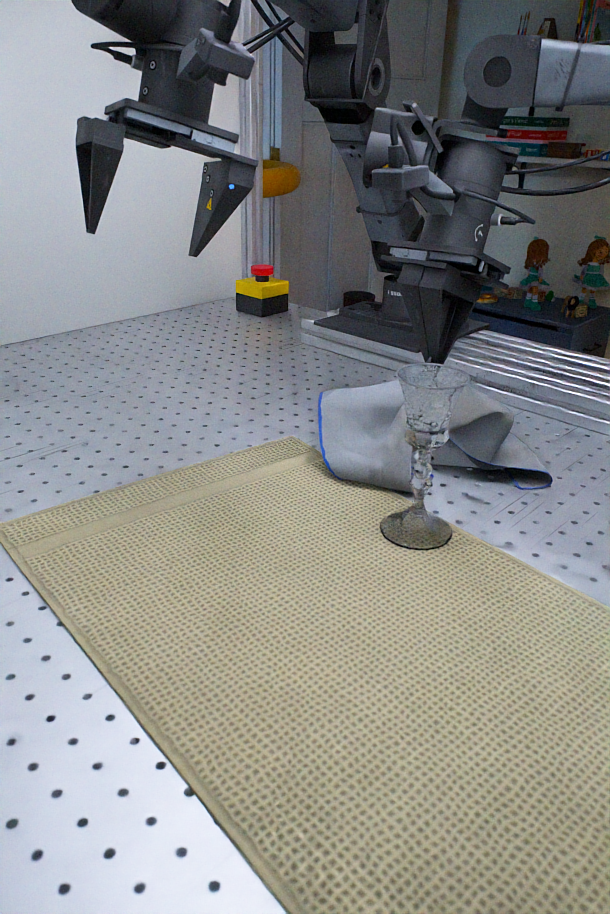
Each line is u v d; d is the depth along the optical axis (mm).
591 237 3188
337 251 3228
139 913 334
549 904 340
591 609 542
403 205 941
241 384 964
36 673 471
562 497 705
